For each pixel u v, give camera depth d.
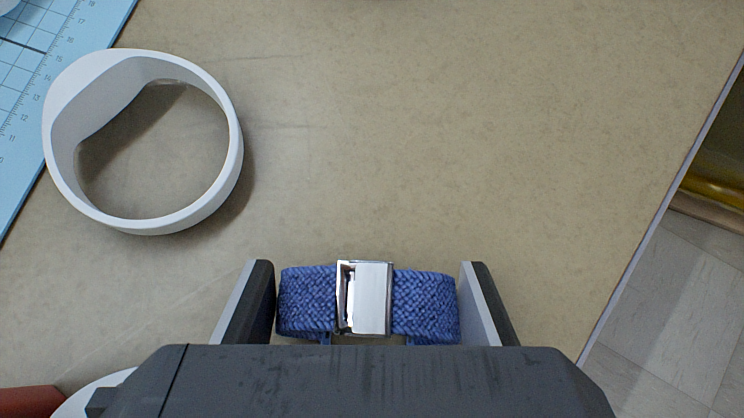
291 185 0.226
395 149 0.232
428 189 0.228
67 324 0.207
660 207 0.234
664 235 1.194
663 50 0.251
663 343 1.131
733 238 1.199
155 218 0.201
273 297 0.184
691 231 1.200
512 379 0.114
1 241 0.214
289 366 0.117
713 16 0.257
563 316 0.216
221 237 0.219
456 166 0.231
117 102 0.224
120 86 0.217
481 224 0.225
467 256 0.221
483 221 0.225
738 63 0.255
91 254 0.215
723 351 1.132
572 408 0.108
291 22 0.247
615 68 0.247
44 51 0.234
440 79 0.242
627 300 1.152
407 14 0.250
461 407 0.108
